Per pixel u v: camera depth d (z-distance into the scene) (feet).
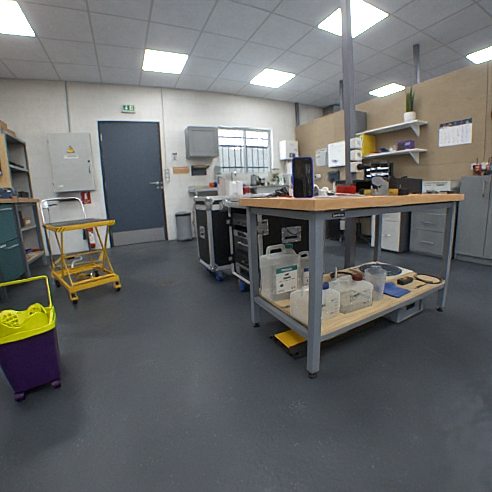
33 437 2.547
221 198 7.309
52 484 2.072
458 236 8.480
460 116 8.899
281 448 2.474
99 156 13.084
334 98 17.019
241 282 6.942
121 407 3.048
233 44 10.067
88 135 12.271
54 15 7.221
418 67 10.078
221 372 3.755
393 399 2.989
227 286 7.437
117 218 14.036
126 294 7.003
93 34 8.449
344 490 2.015
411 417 2.693
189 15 8.033
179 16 8.039
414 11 7.881
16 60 9.323
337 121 14.634
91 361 3.991
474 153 8.695
